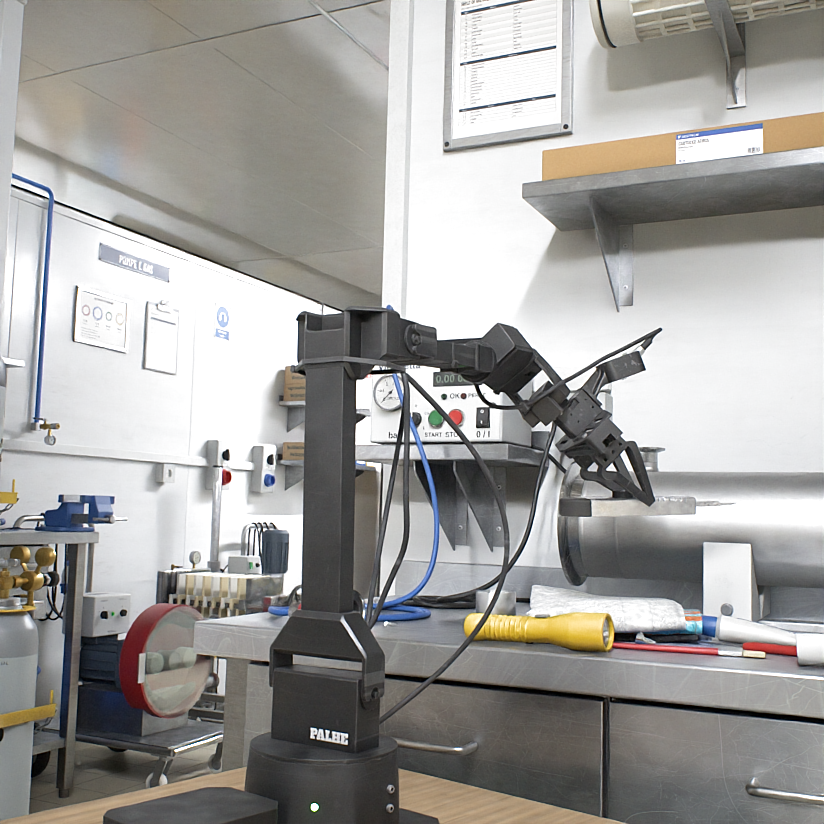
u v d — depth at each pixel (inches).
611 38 62.07
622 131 66.78
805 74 62.01
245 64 180.78
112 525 176.09
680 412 63.24
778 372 60.92
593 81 68.03
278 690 33.73
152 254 187.08
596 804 41.09
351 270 333.39
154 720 143.92
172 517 190.61
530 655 42.34
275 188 250.31
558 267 67.77
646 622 44.67
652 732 40.42
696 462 62.50
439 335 71.12
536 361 45.46
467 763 43.68
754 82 63.32
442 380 63.00
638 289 65.22
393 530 71.13
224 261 325.62
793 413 60.31
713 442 62.17
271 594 166.69
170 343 190.57
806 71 62.00
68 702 135.72
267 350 220.46
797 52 62.35
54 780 143.30
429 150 73.00
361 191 250.94
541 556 66.22
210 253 315.84
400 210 72.55
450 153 72.23
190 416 196.19
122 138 218.75
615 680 40.69
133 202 264.75
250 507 213.46
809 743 37.87
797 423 60.15
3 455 155.00
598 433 43.40
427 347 35.84
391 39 74.37
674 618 44.58
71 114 205.93
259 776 31.60
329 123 207.40
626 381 64.94
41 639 160.99
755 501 52.01
